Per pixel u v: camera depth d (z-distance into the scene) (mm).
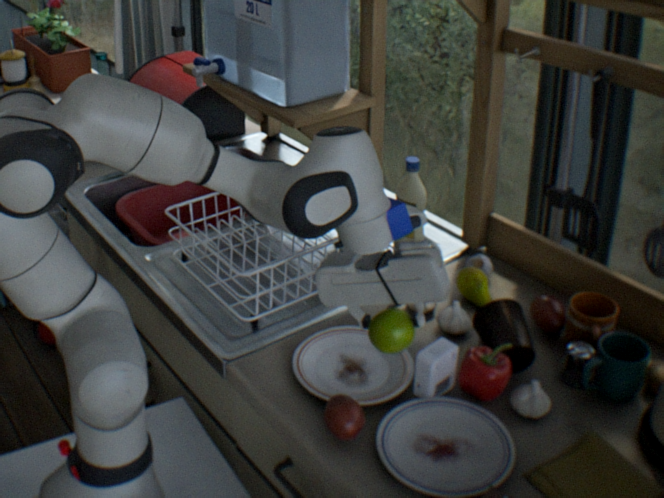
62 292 987
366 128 1770
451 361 1153
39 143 874
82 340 1019
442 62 4539
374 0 1673
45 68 3040
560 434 1057
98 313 1065
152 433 1343
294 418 1138
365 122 1763
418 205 1523
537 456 1022
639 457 994
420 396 1152
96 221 1752
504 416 1106
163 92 2188
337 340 1300
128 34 2936
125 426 1074
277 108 1689
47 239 978
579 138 1394
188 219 2042
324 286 1162
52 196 882
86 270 1031
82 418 1063
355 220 1081
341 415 1067
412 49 4634
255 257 1594
